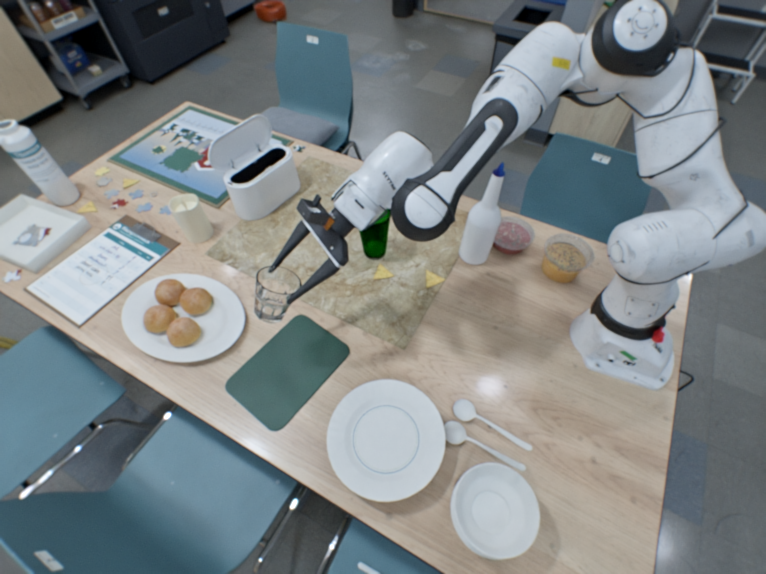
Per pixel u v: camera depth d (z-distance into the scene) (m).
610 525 0.721
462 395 0.864
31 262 1.043
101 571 0.722
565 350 0.925
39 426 1.117
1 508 0.722
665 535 1.342
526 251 1.103
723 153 2.557
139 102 2.949
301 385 0.876
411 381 0.883
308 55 1.694
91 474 1.462
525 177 2.428
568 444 0.803
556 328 0.960
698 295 1.913
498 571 0.682
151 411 1.598
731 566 1.291
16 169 2.498
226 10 3.579
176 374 0.895
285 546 1.329
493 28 2.293
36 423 1.123
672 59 0.588
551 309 0.992
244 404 0.851
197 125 1.452
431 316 0.981
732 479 1.442
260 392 0.867
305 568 1.294
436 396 0.863
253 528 0.968
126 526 0.905
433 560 0.691
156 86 3.082
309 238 1.133
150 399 1.626
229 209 1.207
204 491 1.022
